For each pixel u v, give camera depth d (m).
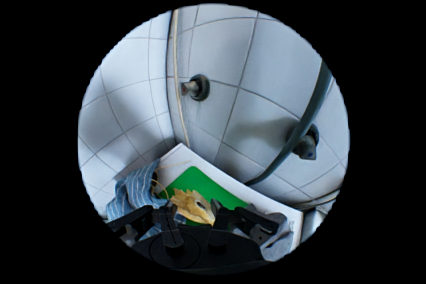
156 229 0.073
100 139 0.099
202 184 0.188
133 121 0.200
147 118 0.248
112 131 0.136
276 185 0.183
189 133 0.315
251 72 0.097
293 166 0.126
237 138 0.193
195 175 0.203
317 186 0.084
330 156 0.052
